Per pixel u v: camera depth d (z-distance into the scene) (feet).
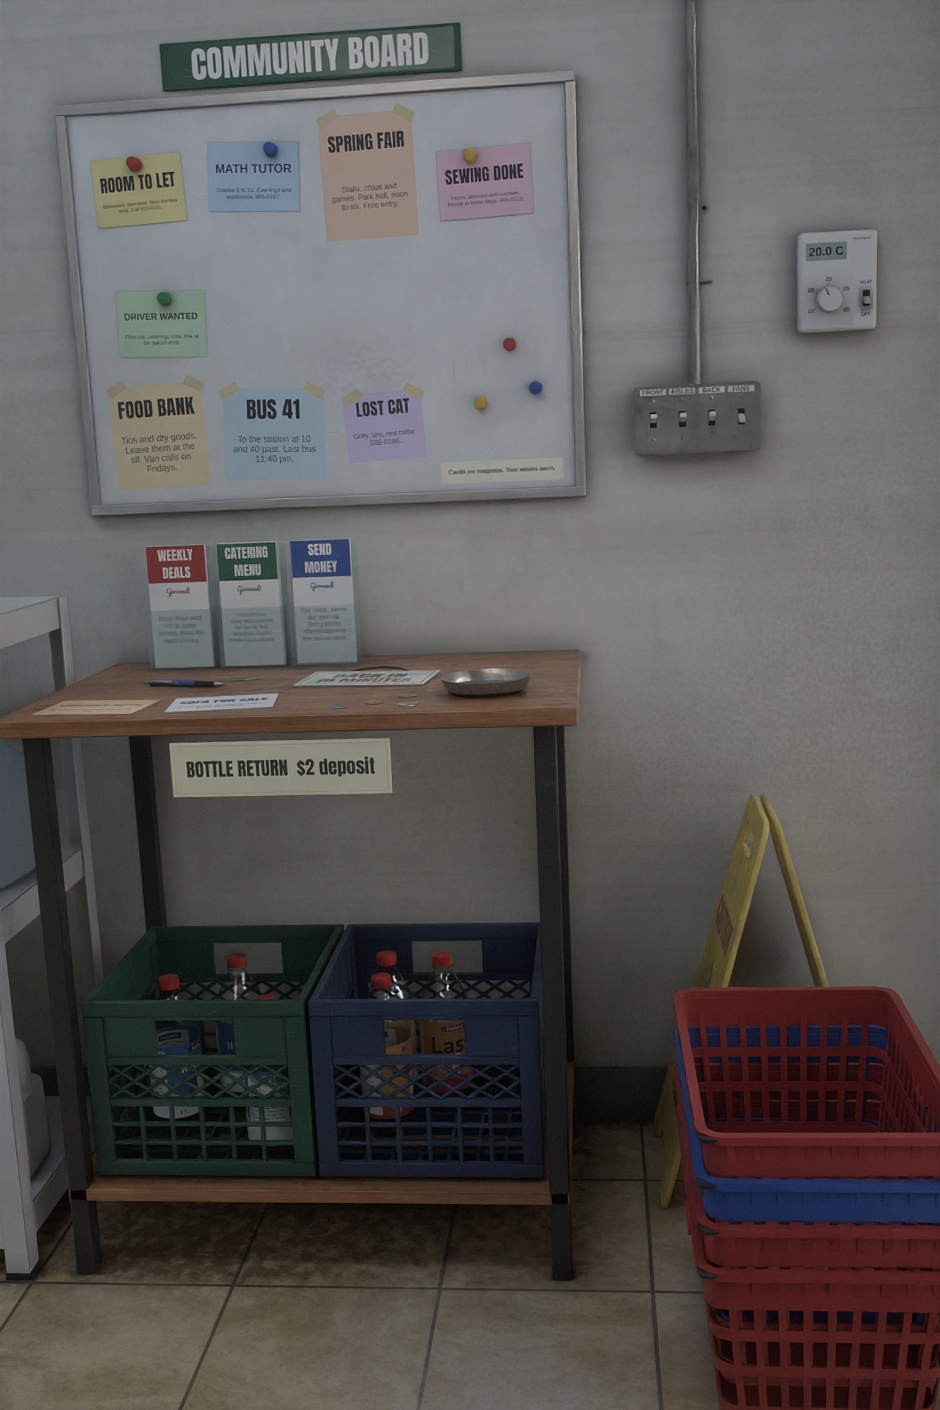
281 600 7.451
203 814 8.033
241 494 7.625
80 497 7.749
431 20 7.121
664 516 7.483
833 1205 5.301
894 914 7.779
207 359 7.505
